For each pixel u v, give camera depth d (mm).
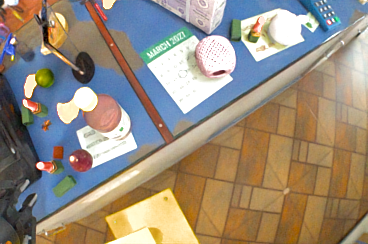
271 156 1443
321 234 1319
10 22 1537
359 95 1552
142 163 643
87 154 474
